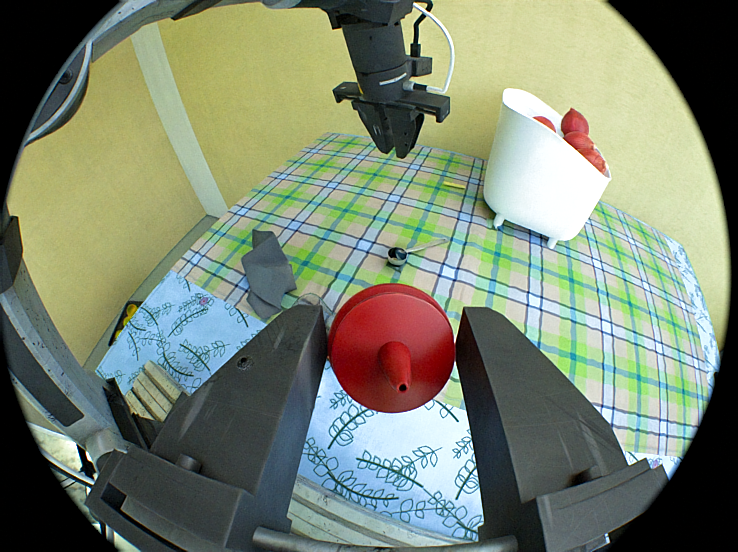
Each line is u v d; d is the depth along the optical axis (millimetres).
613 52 302
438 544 179
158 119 1192
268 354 77
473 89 599
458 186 608
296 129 968
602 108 434
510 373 65
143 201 1329
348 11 152
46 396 68
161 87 984
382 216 555
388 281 448
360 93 258
